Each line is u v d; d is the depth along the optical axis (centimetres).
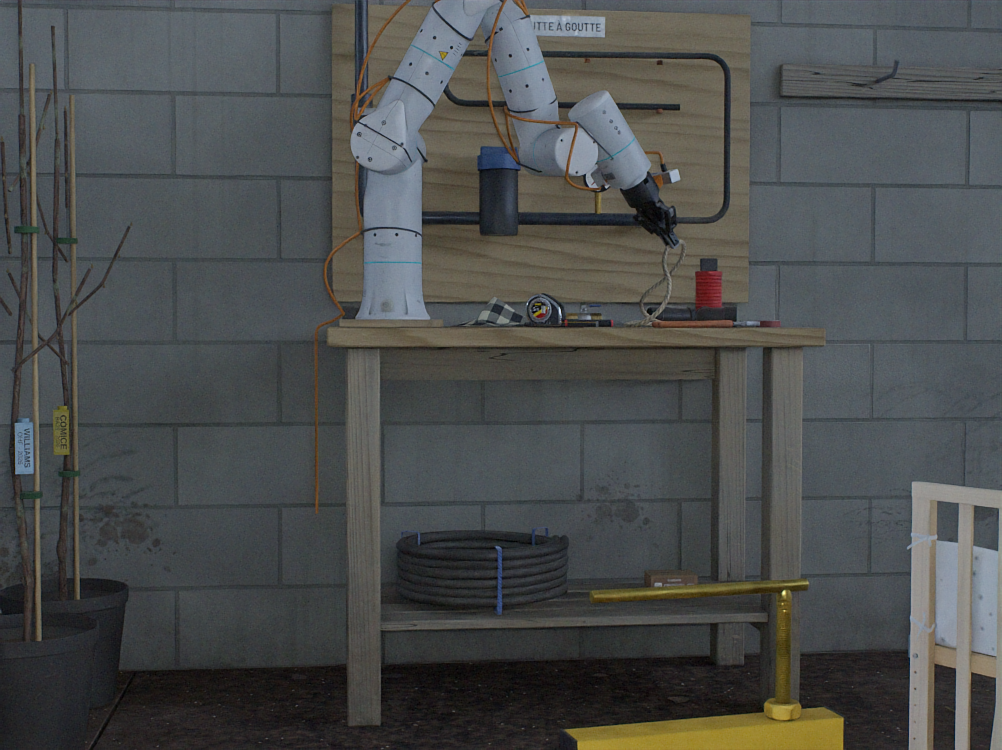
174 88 344.2
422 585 314.0
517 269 353.5
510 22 298.2
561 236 354.4
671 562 362.8
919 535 207.5
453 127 350.3
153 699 322.5
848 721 305.6
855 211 364.6
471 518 356.6
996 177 368.5
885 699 323.4
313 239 349.4
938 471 369.9
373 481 299.2
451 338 296.9
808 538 366.6
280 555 351.6
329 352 350.9
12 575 344.4
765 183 361.6
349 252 348.7
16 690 269.5
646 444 360.8
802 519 366.3
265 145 347.1
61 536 320.0
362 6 337.4
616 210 355.7
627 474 360.6
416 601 314.7
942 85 363.2
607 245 355.8
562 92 353.0
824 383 365.5
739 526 352.9
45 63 340.5
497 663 356.9
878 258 365.7
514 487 357.5
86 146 342.4
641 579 362.1
